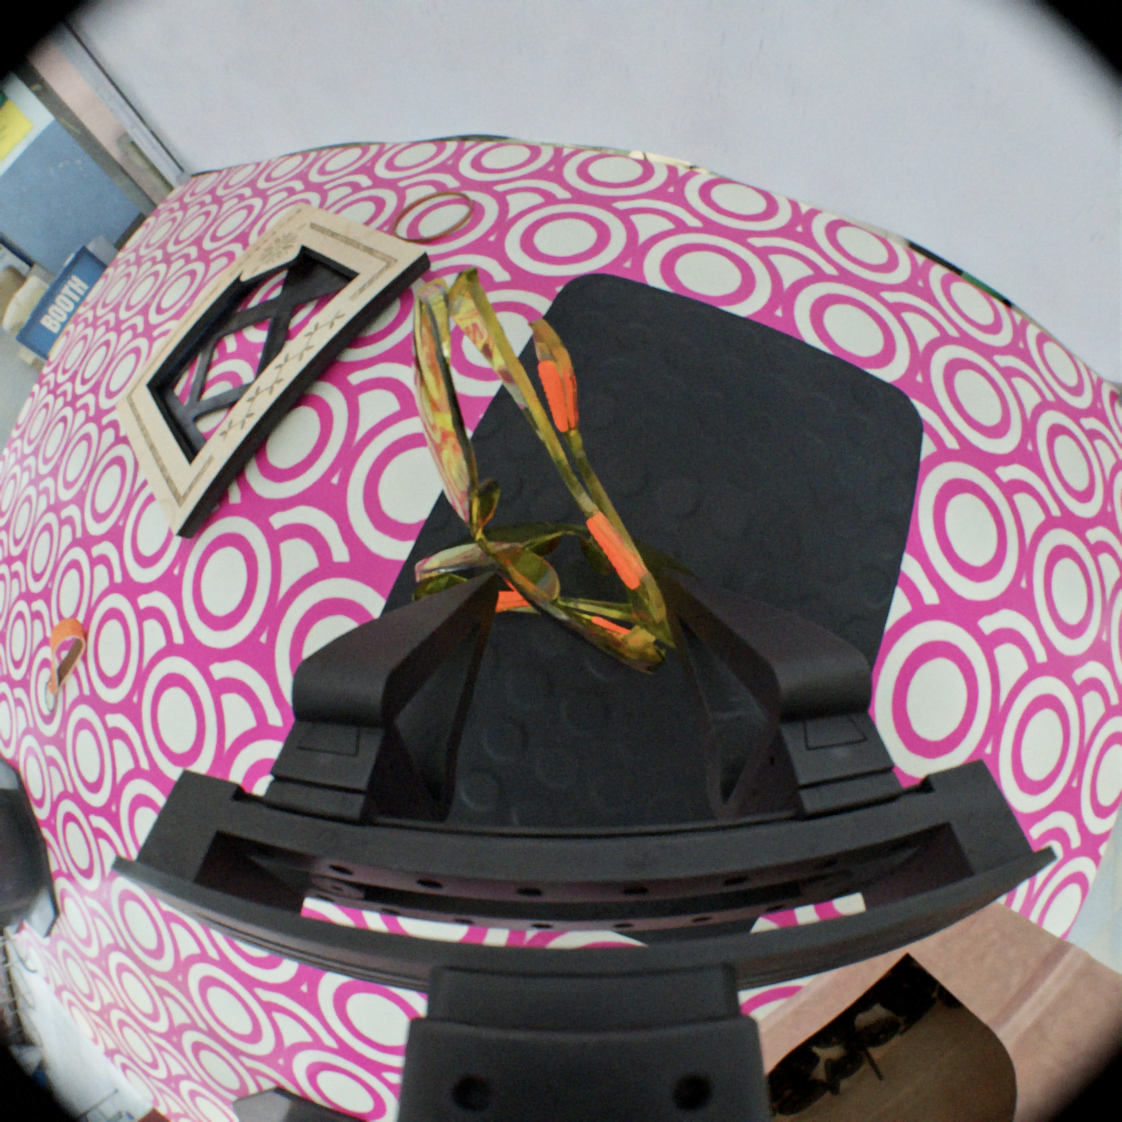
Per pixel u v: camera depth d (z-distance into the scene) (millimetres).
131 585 253
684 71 206
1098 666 174
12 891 167
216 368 286
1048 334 810
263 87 267
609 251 266
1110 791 152
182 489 238
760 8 135
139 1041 164
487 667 214
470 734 208
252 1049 169
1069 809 157
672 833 60
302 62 240
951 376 226
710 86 209
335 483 247
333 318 250
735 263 256
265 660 229
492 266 273
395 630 93
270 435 262
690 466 225
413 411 252
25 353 1752
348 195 319
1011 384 220
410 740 103
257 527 248
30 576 276
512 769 202
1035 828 160
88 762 227
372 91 273
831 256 253
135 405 267
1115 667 170
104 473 283
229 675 229
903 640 198
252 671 228
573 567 220
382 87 267
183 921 195
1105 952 554
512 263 271
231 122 309
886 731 190
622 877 52
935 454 217
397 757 76
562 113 273
